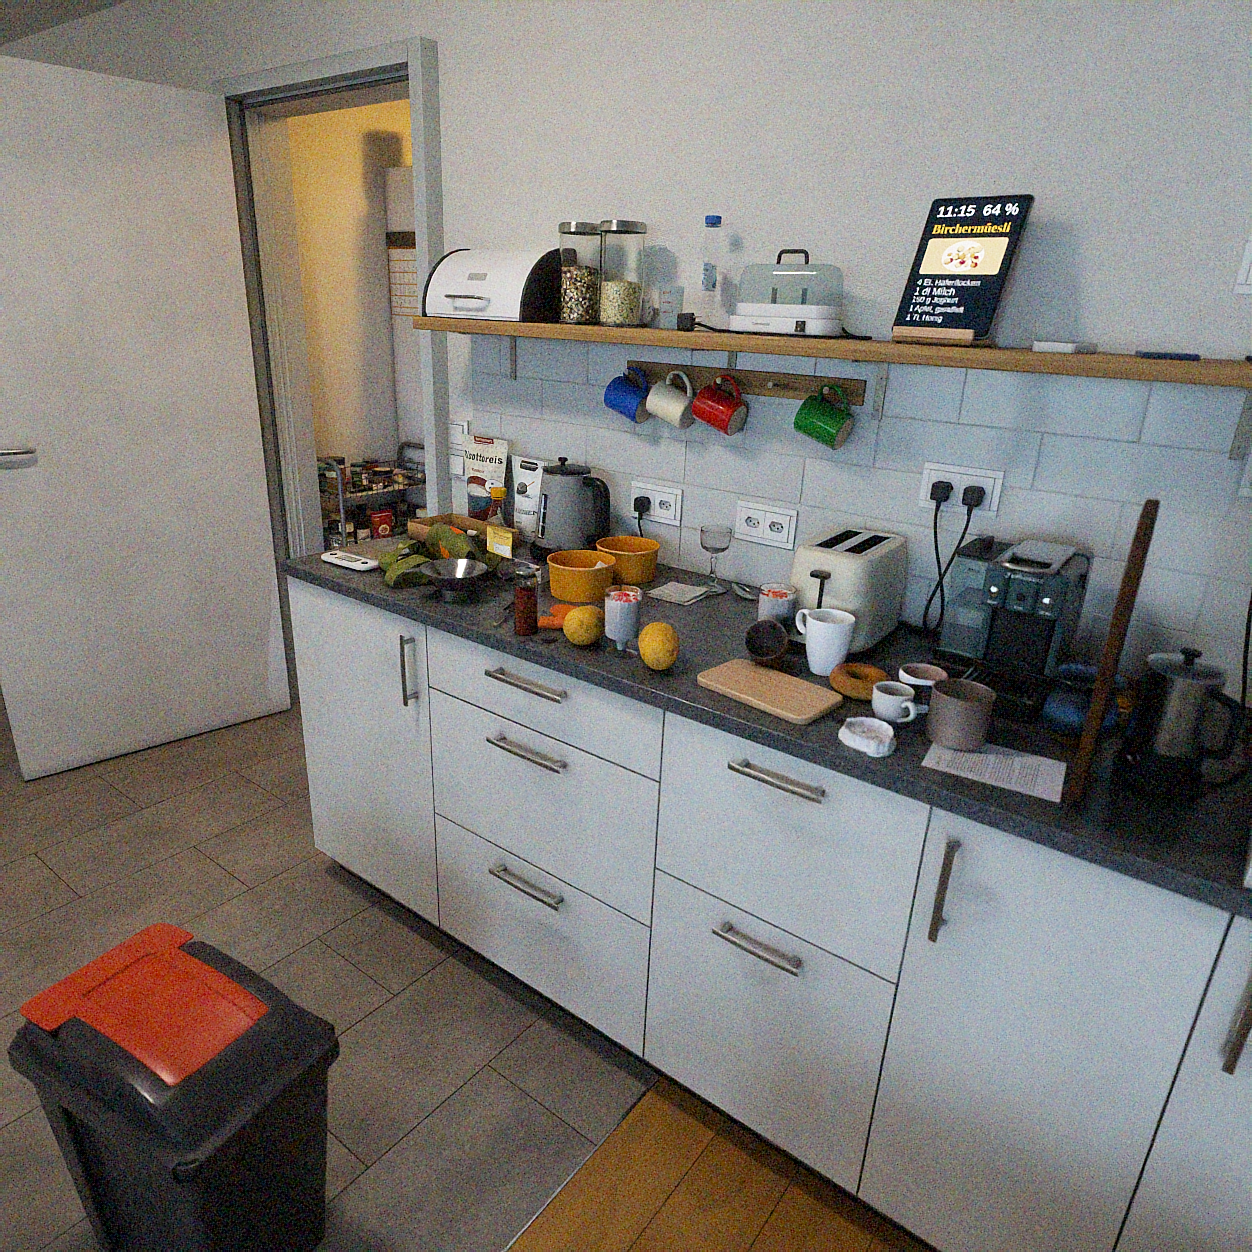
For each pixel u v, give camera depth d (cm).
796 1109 148.6
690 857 148.4
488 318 199.2
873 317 166.6
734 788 138.5
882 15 152.1
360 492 330.0
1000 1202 128.2
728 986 150.9
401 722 191.2
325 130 308.7
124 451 266.6
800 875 135.0
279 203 281.4
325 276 322.4
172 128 251.3
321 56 239.6
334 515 339.5
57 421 252.6
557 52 193.8
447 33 211.1
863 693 139.1
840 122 161.0
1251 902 96.0
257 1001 130.0
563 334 185.6
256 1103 119.3
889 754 123.8
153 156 250.1
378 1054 181.6
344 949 210.4
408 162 338.6
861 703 140.0
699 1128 168.1
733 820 140.4
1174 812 112.1
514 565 205.2
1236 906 97.0
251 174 272.1
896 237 160.3
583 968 174.4
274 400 296.7
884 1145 138.8
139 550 277.6
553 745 162.4
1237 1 123.9
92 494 264.1
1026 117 143.0
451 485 252.6
